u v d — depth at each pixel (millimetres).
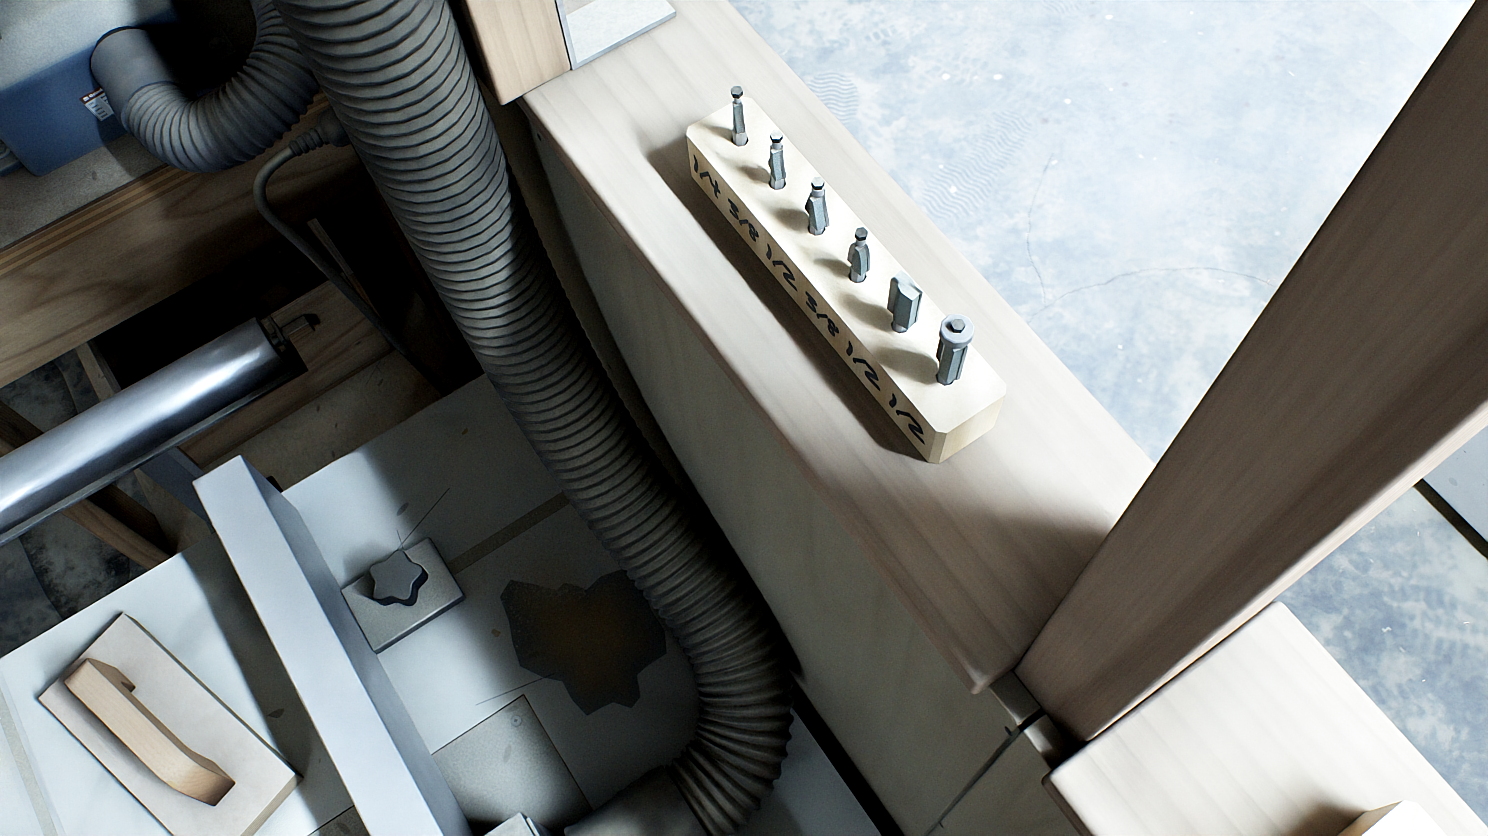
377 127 525
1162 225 2125
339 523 964
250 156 1086
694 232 533
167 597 942
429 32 490
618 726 884
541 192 712
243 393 1107
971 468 478
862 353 477
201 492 858
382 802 758
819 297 485
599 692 896
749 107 524
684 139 556
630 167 550
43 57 1109
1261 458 241
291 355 1161
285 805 868
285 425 1827
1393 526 1863
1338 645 1785
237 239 1333
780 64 573
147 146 1086
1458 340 179
